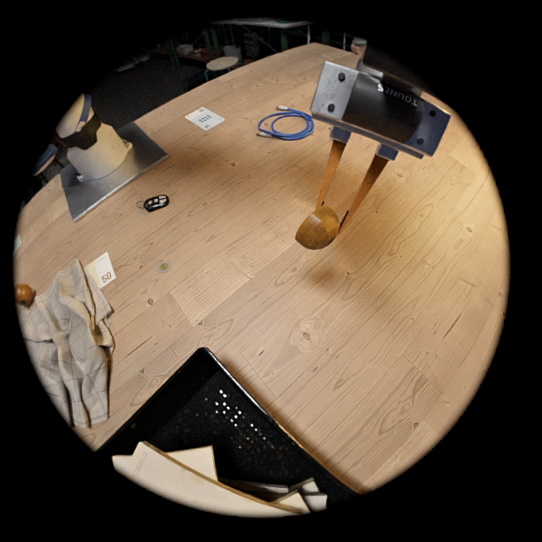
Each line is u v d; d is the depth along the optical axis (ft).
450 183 1.437
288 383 1.025
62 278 1.378
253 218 1.464
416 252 1.239
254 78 2.375
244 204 1.524
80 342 1.111
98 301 1.314
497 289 1.077
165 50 9.844
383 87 0.490
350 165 1.588
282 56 2.643
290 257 1.311
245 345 1.122
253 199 1.535
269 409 0.984
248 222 1.454
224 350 1.122
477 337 0.992
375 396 0.956
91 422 1.002
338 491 0.791
